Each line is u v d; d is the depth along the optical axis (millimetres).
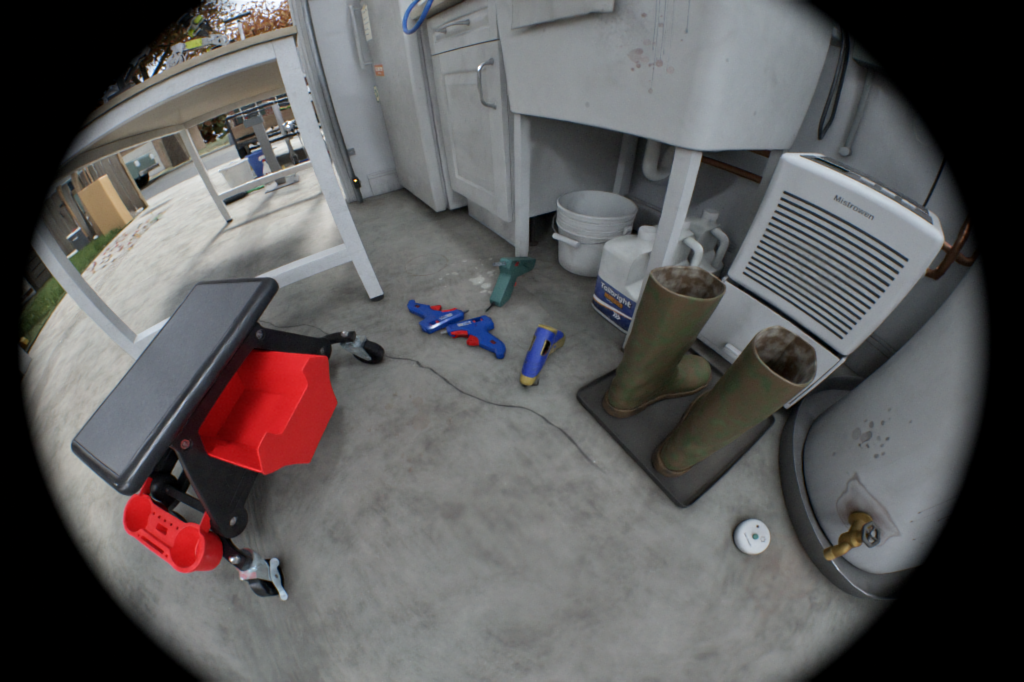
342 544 482
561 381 723
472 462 597
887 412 330
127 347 579
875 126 365
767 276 517
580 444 612
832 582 332
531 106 583
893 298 316
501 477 573
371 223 1396
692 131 353
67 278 378
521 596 422
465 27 612
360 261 842
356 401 706
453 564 463
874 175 433
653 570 432
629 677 307
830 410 524
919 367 283
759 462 542
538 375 690
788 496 466
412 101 961
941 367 234
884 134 357
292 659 318
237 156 4885
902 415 294
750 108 341
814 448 497
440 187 1249
